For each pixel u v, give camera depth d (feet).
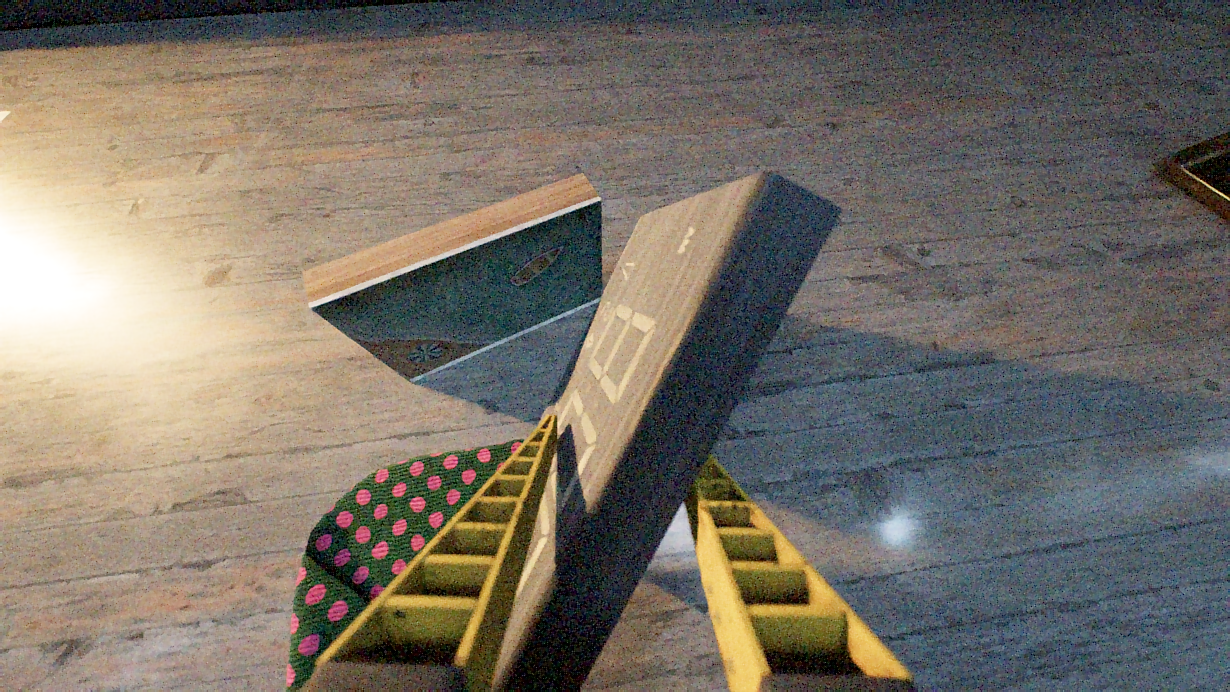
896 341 0.907
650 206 1.101
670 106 1.313
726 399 0.314
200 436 0.800
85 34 1.519
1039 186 1.146
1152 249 1.038
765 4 1.639
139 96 1.332
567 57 1.447
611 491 0.323
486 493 0.330
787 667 0.226
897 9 1.627
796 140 1.235
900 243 1.043
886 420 0.821
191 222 1.068
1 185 1.133
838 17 1.593
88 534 0.716
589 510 0.329
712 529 0.283
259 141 1.224
